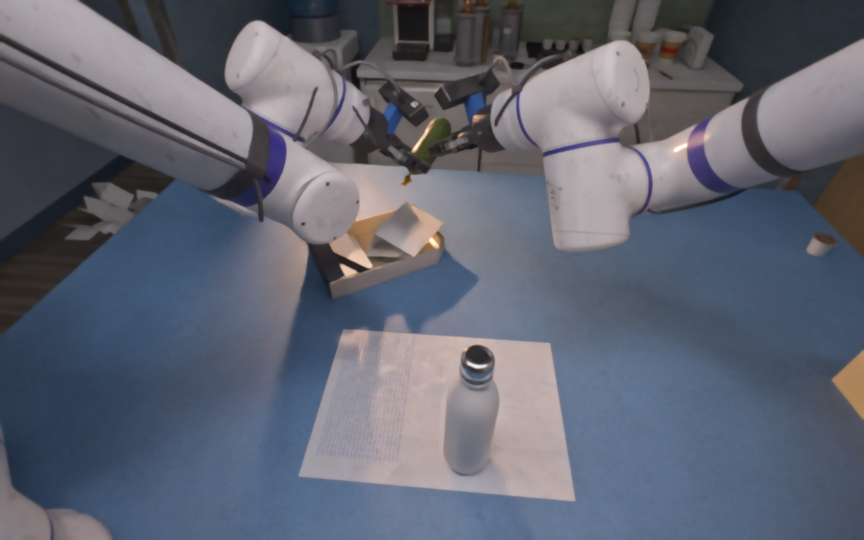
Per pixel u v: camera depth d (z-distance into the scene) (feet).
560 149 1.829
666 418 2.429
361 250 3.502
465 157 6.376
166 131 1.177
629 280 3.288
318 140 7.048
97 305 3.080
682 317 3.004
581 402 2.504
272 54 1.832
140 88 1.163
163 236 3.693
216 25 5.141
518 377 2.631
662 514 2.055
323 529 2.004
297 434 2.354
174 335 2.874
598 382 2.606
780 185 4.768
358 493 2.124
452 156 6.388
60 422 2.404
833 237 3.466
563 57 1.857
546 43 6.491
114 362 2.709
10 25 0.942
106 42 1.096
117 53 1.115
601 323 2.961
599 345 2.818
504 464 2.232
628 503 2.092
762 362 2.719
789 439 2.338
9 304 6.594
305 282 3.264
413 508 2.073
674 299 3.137
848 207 4.360
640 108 1.732
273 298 3.136
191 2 4.668
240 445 2.306
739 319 2.992
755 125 1.468
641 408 2.476
